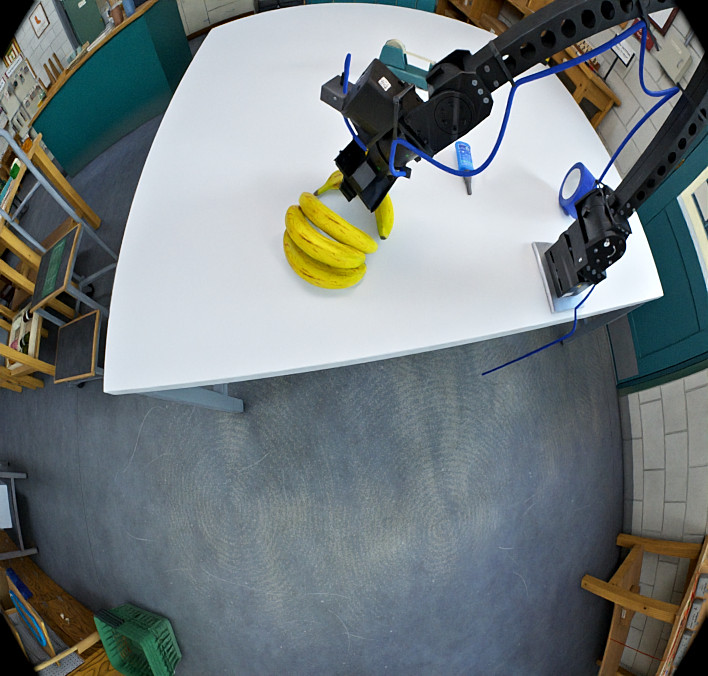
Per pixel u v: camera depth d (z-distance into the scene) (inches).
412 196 17.05
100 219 47.07
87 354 29.83
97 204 48.87
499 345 45.77
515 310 15.61
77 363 29.12
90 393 36.92
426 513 38.11
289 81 20.08
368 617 32.99
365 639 31.72
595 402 44.40
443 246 16.24
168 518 33.95
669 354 26.87
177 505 34.86
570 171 17.32
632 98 22.14
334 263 13.30
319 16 25.60
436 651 31.03
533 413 43.02
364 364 43.31
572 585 33.24
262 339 14.06
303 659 29.71
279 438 39.61
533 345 46.37
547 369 45.39
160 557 31.57
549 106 25.05
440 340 14.73
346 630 32.09
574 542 36.19
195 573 32.03
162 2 32.74
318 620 32.32
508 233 17.13
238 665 27.57
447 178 17.82
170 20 40.79
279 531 35.98
